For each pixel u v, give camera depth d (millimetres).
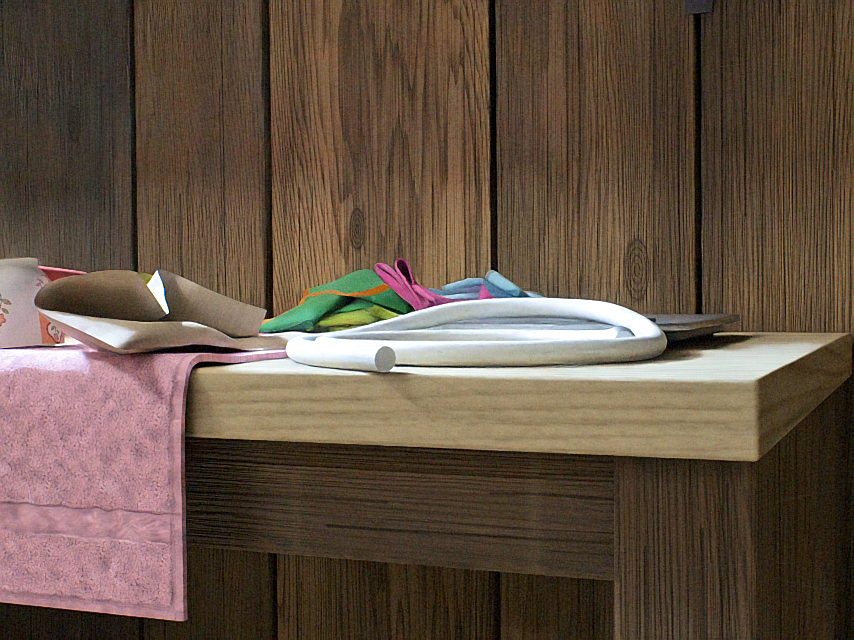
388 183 1259
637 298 1162
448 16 1229
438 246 1240
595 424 604
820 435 1021
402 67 1249
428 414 638
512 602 1219
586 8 1173
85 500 709
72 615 1424
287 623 1318
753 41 1118
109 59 1382
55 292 743
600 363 702
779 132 1111
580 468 649
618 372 629
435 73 1236
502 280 1099
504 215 1210
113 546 702
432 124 1238
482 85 1217
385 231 1261
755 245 1122
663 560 619
